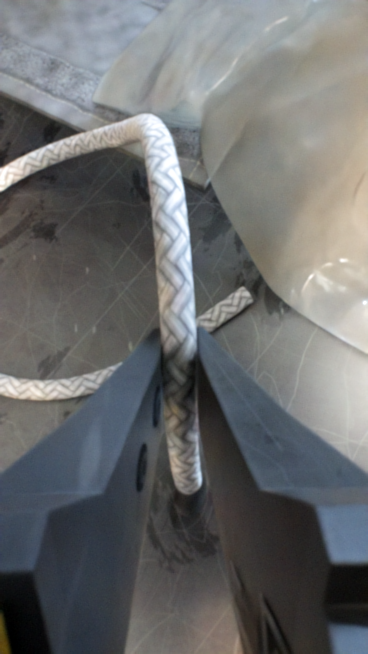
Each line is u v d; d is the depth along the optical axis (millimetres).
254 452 80
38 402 212
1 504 58
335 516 51
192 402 122
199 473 146
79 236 231
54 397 206
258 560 76
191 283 114
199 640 184
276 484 73
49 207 236
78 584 63
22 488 73
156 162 122
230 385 99
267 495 68
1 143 248
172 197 116
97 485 73
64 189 239
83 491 72
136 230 230
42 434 208
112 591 81
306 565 56
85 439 83
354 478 74
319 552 50
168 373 118
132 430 88
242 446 81
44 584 50
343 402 203
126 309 220
